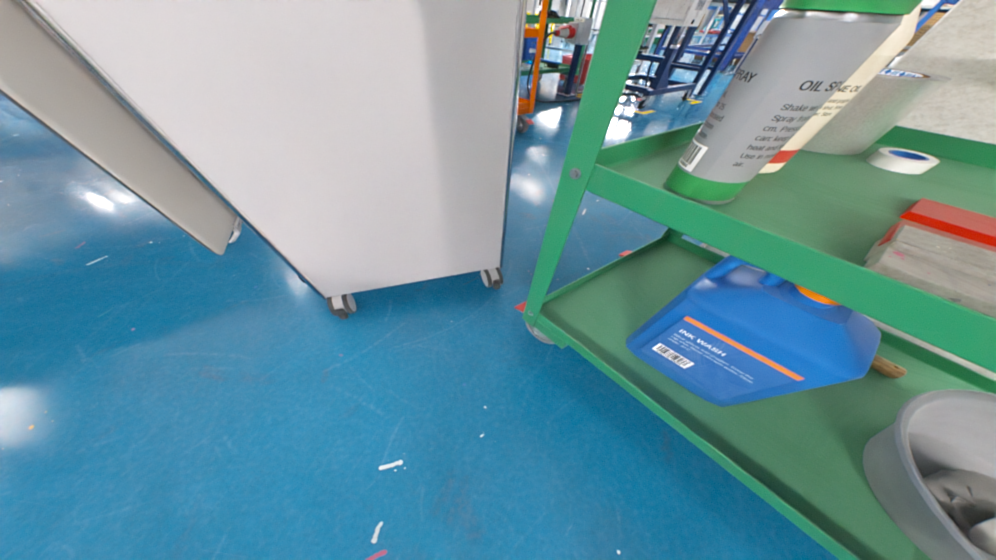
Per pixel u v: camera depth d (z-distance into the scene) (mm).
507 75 382
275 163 394
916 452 416
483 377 633
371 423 557
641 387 471
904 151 359
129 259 851
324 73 327
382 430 549
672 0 1765
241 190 411
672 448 547
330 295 671
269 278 819
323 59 317
